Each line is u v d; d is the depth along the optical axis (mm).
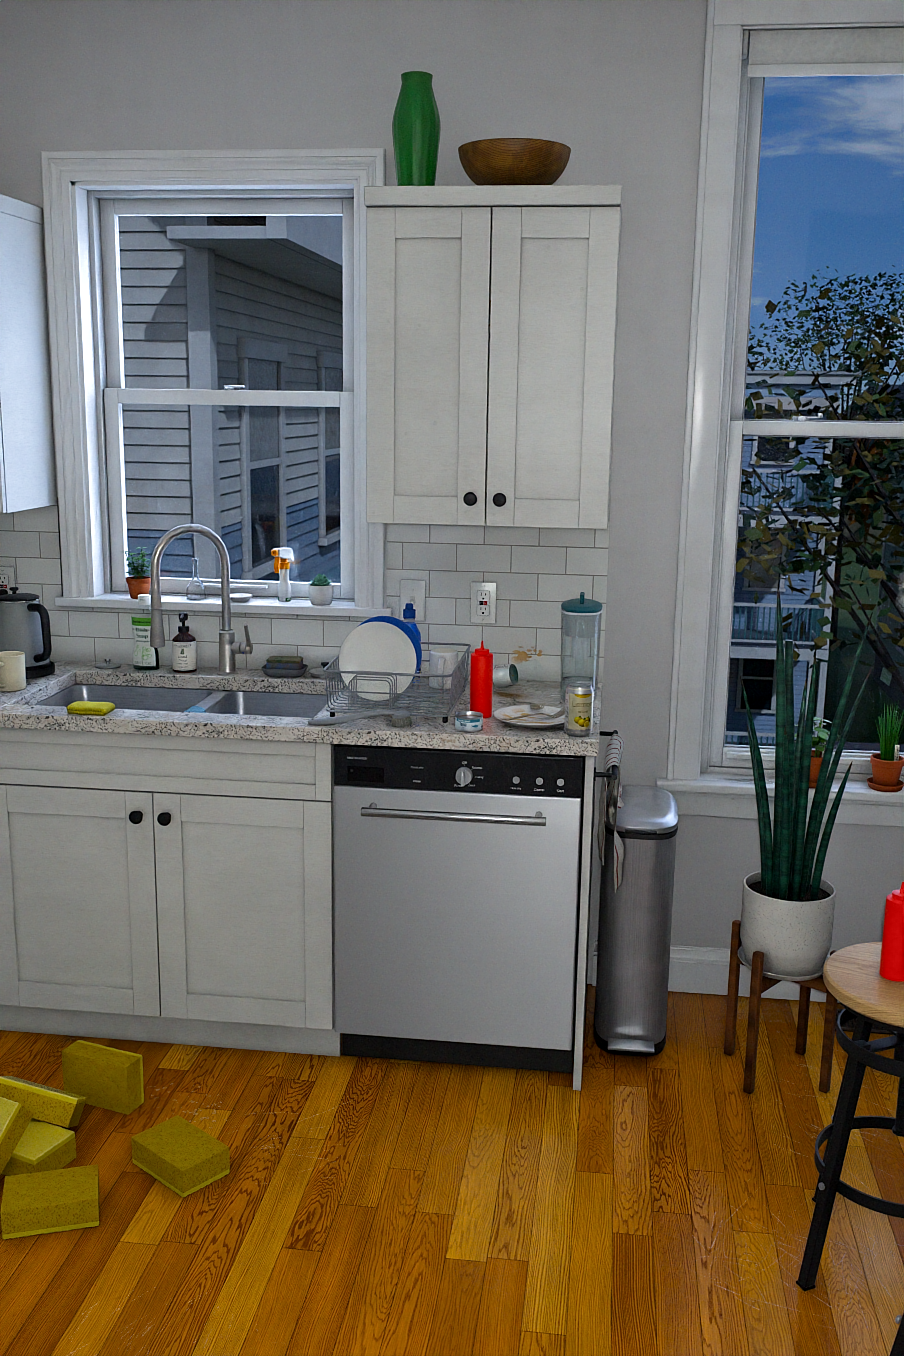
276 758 3142
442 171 3378
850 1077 2448
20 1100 2918
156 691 3643
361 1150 2948
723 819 3652
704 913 3718
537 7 3265
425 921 3162
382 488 3242
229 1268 2543
